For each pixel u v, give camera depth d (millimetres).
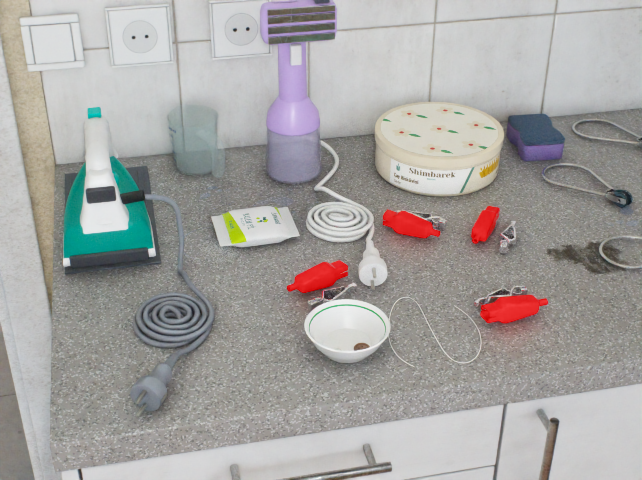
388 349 1151
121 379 1105
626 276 1278
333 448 1166
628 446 1281
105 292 1244
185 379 1105
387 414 1098
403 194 1453
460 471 1239
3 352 2542
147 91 1496
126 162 1532
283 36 1314
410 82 1584
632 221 1392
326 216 1369
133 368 1121
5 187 1516
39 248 1601
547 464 1198
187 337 1149
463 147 1439
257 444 1136
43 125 1489
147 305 1197
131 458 1051
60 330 1178
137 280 1266
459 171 1424
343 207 1396
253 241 1322
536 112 1666
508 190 1464
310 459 1168
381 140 1458
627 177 1499
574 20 1587
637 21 1613
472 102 1629
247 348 1152
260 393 1086
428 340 1165
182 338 1147
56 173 1502
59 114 1485
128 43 1439
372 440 1173
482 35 1566
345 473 1133
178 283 1261
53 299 1231
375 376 1111
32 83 1450
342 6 1490
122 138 1528
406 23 1527
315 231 1354
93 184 1209
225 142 1571
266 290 1249
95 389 1090
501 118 1658
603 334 1176
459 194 1447
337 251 1325
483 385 1106
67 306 1219
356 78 1559
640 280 1271
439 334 1175
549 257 1315
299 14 1305
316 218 1365
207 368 1121
